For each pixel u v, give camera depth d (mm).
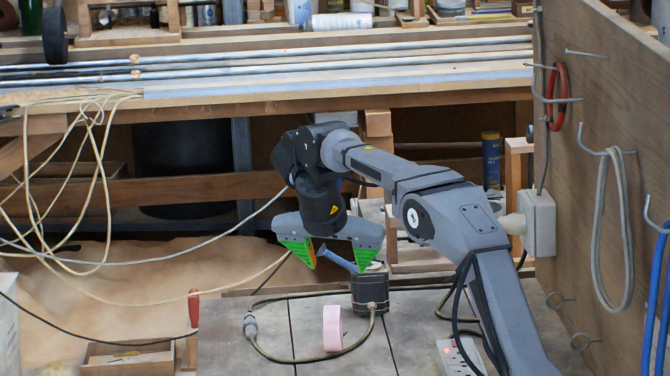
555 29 2250
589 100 2057
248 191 4992
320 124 2001
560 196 2290
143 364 4355
